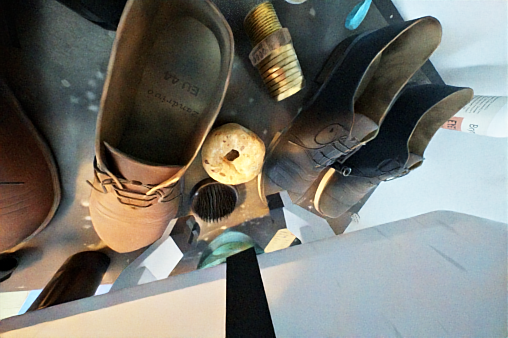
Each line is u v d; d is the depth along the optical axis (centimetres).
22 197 14.3
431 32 14.6
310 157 19.7
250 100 19.9
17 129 13.1
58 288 17.2
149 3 8.7
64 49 13.2
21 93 13.5
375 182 26.3
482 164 30.2
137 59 11.3
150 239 20.0
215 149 18.4
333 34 19.8
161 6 9.7
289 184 22.1
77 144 16.2
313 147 19.0
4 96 12.0
